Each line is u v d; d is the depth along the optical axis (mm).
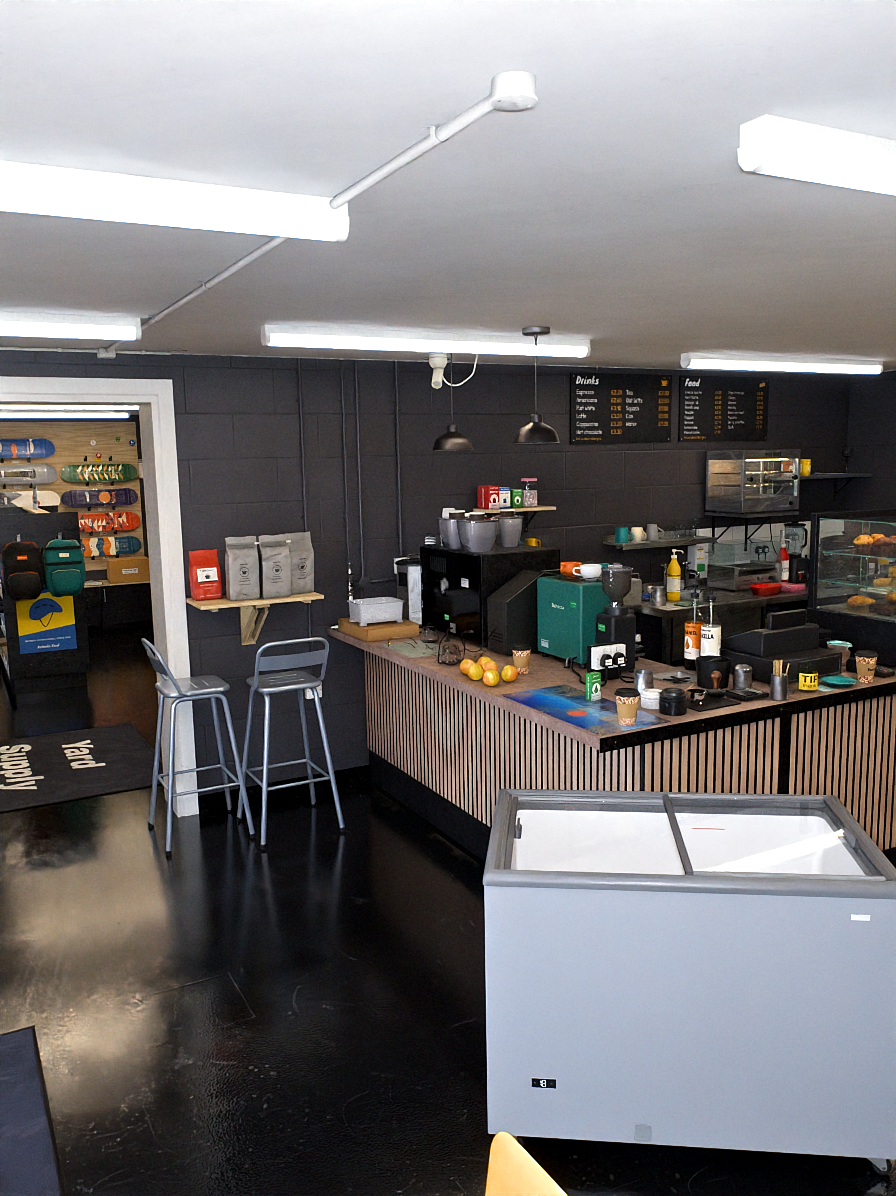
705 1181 2389
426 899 3935
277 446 4914
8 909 3920
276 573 4716
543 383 5623
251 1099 2728
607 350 4884
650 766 3220
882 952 2272
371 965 3433
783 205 2035
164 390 4595
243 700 4998
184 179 1760
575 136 1563
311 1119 2641
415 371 5226
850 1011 2303
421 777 4783
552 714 3337
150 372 4575
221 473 4796
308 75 1292
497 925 2374
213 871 4243
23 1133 2598
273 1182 2414
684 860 2400
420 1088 2761
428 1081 2791
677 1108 2393
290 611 5059
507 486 5594
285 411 4911
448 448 4402
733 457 6034
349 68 1271
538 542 5746
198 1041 3005
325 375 4988
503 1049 2423
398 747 4988
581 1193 2358
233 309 3301
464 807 4400
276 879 4150
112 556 10678
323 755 5253
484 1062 2873
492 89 1314
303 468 4972
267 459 4898
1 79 1285
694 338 4434
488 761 4152
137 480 10702
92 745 6138
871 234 2331
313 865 4285
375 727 5237
